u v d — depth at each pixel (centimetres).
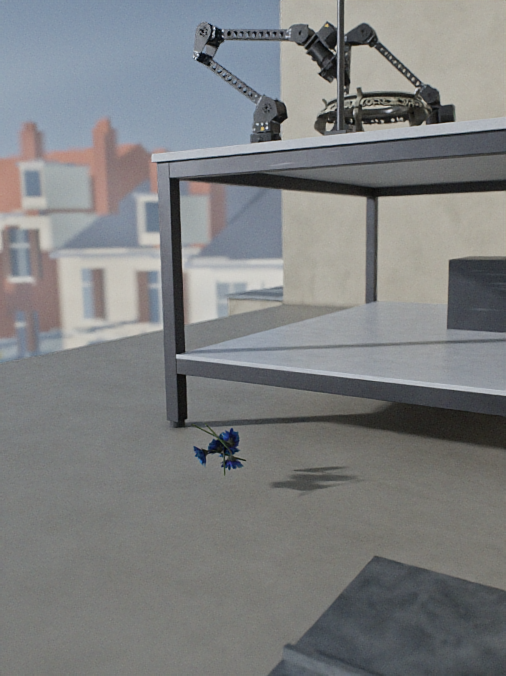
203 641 96.4
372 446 181.8
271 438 190.4
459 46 436.7
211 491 152.3
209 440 189.7
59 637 98.0
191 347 344.2
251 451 179.5
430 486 152.8
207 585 111.7
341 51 158.7
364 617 91.7
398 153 152.3
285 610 103.9
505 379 157.7
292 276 531.2
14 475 164.8
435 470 162.9
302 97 504.2
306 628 99.1
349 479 158.0
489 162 209.9
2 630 100.0
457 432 192.8
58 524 136.4
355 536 128.6
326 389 171.5
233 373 187.2
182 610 104.5
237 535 129.9
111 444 187.7
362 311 294.0
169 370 200.2
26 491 154.3
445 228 458.6
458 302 234.4
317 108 498.6
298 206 519.3
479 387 150.2
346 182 286.5
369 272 330.5
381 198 481.0
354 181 281.5
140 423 207.9
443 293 465.8
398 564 106.1
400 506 142.1
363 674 77.8
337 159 160.7
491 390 148.4
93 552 124.1
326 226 508.4
